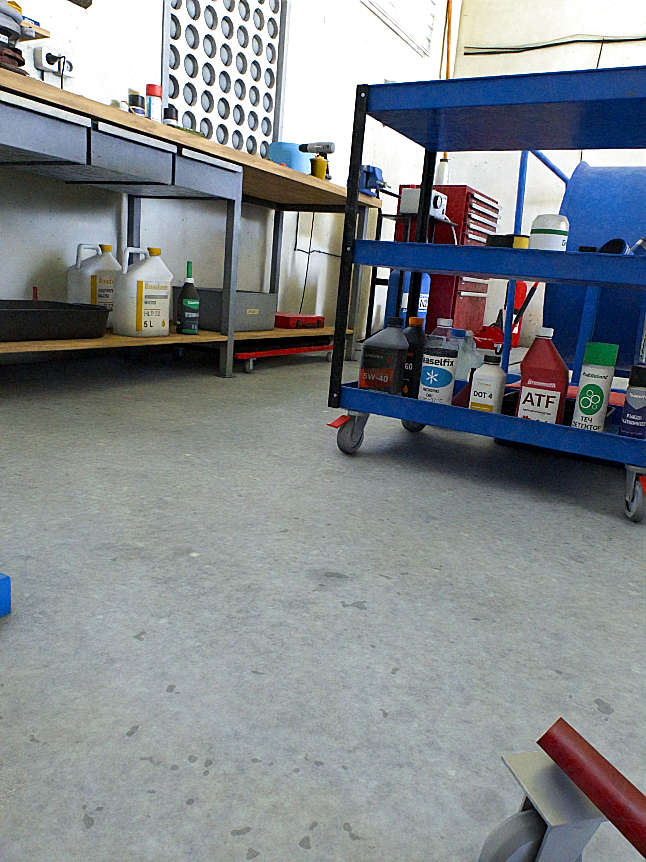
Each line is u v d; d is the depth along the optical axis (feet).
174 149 7.026
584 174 7.784
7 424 5.402
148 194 8.646
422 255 4.788
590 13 16.526
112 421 5.820
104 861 1.564
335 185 9.890
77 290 7.887
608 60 16.492
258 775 1.875
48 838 1.612
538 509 4.460
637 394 4.399
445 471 5.185
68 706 2.091
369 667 2.451
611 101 4.060
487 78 4.359
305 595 2.960
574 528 4.151
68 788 1.769
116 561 3.126
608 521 4.344
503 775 1.962
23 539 3.273
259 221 12.122
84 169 6.748
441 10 17.035
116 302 7.493
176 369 9.048
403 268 5.274
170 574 3.044
